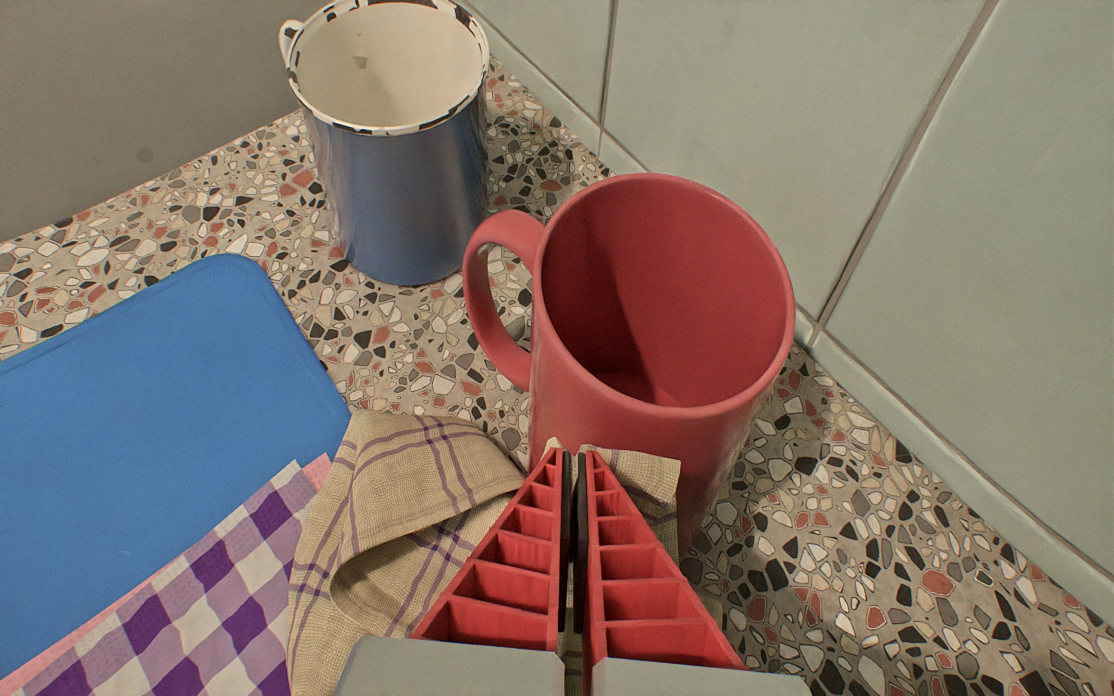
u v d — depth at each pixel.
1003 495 0.255
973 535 0.257
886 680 0.227
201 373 0.278
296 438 0.263
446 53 0.311
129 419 0.265
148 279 0.306
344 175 0.268
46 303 0.296
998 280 0.220
